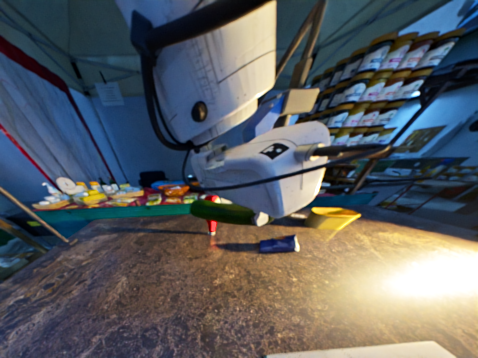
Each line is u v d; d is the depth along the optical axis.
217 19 0.053
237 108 0.091
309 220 0.611
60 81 1.319
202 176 0.212
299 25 1.304
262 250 0.462
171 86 0.087
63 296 0.348
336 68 0.642
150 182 2.572
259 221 0.191
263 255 0.458
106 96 1.691
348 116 0.679
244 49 0.073
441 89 2.157
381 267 0.389
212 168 0.142
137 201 0.858
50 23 1.132
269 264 0.419
